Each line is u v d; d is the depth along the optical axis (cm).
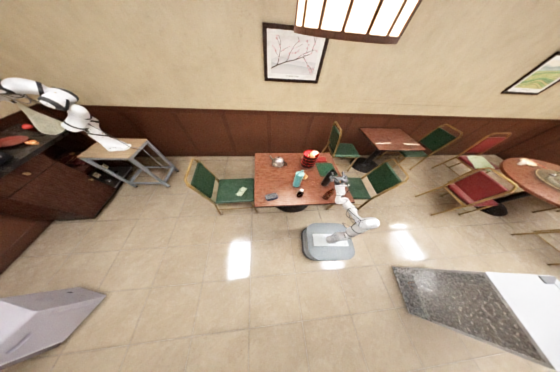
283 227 185.1
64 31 117.3
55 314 100.4
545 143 275.4
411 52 148.1
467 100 203.3
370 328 129.0
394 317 135.0
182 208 192.8
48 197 133.7
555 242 197.9
